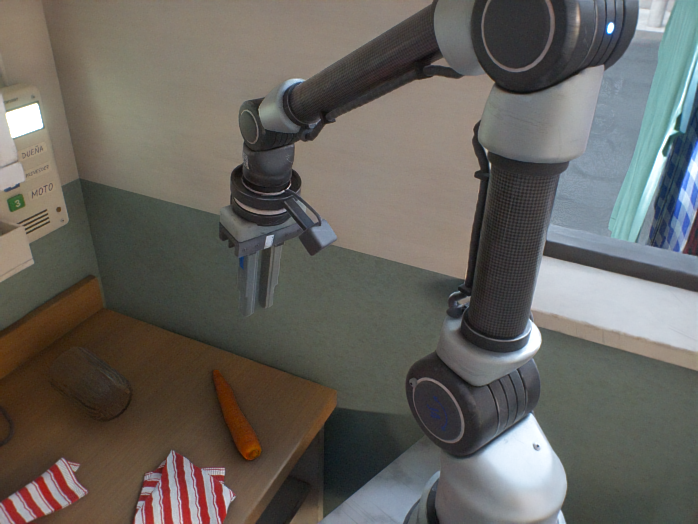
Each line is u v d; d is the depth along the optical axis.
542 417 0.756
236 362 0.905
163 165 0.833
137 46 0.758
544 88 0.317
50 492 0.691
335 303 0.815
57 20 0.794
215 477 0.725
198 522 0.672
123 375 0.873
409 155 0.668
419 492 0.724
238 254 0.610
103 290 1.026
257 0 0.660
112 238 0.952
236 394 0.848
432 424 0.437
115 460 0.744
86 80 0.821
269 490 0.723
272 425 0.801
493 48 0.307
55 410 0.811
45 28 0.805
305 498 0.988
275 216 0.593
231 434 0.772
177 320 0.978
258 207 0.578
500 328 0.389
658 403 0.678
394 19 0.606
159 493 0.697
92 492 0.704
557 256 0.762
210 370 0.888
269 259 0.665
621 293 0.694
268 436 0.785
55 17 0.793
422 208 0.692
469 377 0.403
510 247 0.359
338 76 0.437
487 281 0.378
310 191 0.748
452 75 0.365
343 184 0.723
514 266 0.365
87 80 0.820
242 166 0.616
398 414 0.862
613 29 0.294
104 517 0.677
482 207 0.379
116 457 0.748
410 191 0.688
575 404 0.726
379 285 0.770
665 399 0.672
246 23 0.679
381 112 0.659
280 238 0.637
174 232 0.885
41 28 0.800
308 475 0.956
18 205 0.786
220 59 0.715
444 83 0.615
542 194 0.342
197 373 0.882
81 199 0.934
